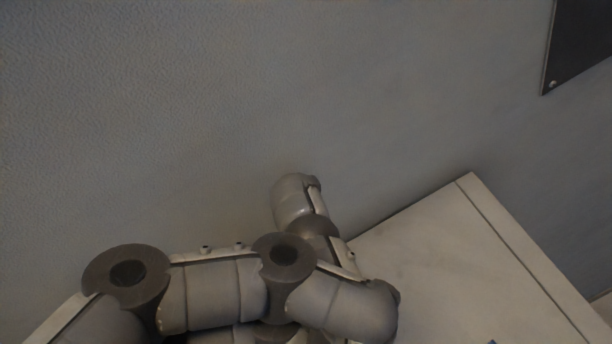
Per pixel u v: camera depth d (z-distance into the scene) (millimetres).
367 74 242
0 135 184
